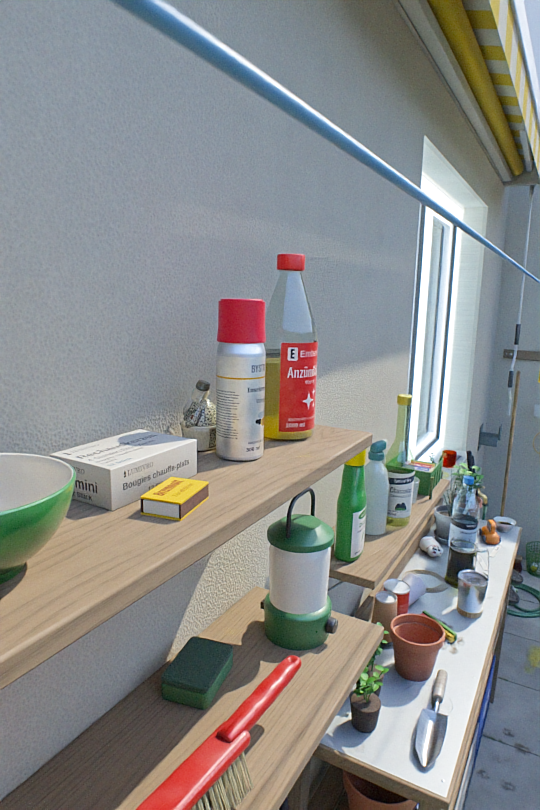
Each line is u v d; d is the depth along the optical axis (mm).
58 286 517
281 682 604
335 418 1188
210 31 665
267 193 831
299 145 902
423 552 1928
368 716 1087
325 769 1436
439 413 2876
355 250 1176
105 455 509
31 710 545
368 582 1013
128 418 623
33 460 418
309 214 964
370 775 1018
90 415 572
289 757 584
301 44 867
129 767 564
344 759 1043
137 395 632
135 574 370
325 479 1179
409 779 992
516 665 2535
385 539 1186
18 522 316
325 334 1087
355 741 1081
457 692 1226
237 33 714
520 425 3503
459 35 1459
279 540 751
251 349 610
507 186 2973
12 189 462
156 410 665
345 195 1094
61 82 490
